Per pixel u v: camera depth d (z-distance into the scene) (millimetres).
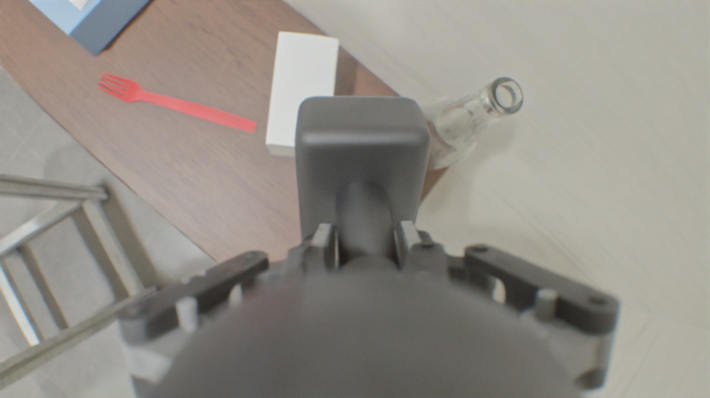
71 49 458
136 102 468
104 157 460
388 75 496
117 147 463
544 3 238
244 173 483
